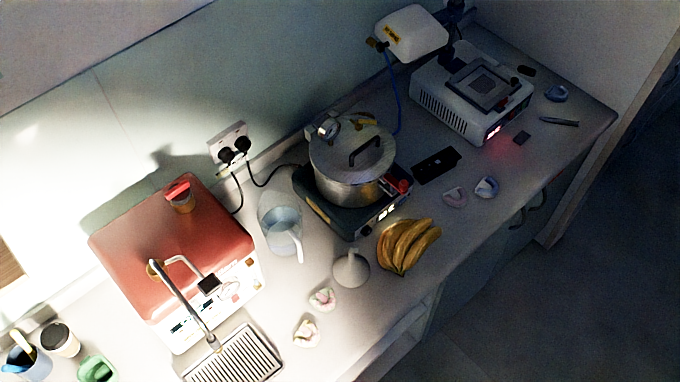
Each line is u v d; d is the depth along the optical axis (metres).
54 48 0.988
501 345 2.258
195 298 1.222
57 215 1.235
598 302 2.352
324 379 1.329
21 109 1.012
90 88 1.085
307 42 1.456
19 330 1.366
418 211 1.579
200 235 1.239
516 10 1.838
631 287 2.387
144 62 1.135
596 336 2.273
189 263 1.161
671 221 2.560
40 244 1.255
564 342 2.261
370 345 1.381
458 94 1.667
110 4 1.009
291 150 1.702
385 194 1.523
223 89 1.348
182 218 1.263
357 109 1.789
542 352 2.240
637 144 2.804
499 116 1.633
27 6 0.909
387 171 1.401
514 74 1.720
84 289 1.440
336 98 1.727
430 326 1.965
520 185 1.622
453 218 1.565
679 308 2.333
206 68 1.265
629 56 1.622
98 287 1.465
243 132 1.470
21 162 1.083
